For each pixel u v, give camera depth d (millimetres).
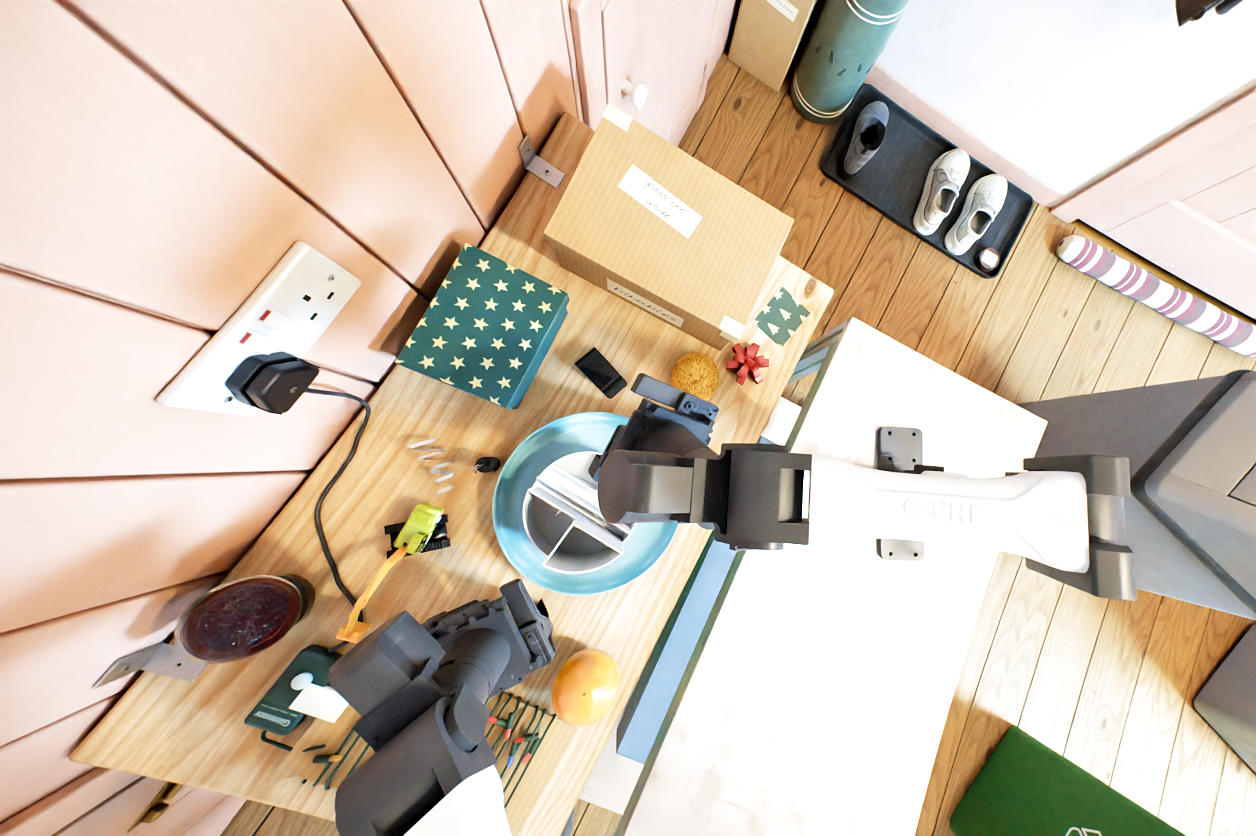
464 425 735
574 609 745
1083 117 1614
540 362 750
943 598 837
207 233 415
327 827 1327
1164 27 1377
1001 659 1731
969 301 1825
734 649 759
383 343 682
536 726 699
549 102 763
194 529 585
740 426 820
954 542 386
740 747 750
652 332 802
